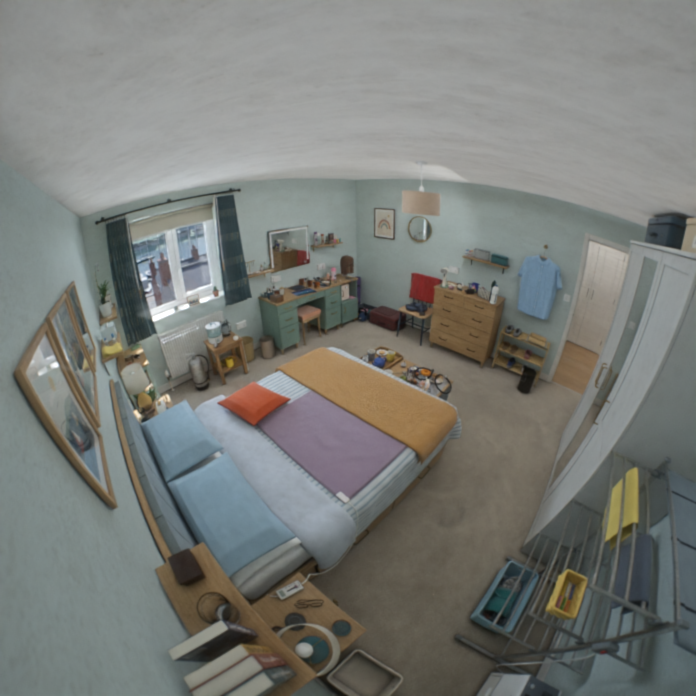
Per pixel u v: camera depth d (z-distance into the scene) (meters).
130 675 0.134
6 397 0.234
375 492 1.498
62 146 0.357
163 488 1.182
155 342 2.958
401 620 1.190
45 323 0.480
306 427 1.931
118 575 0.313
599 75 0.179
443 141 1.027
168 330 3.008
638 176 0.521
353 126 0.899
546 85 0.283
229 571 0.905
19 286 0.365
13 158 0.263
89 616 0.161
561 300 2.740
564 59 0.184
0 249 0.272
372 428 1.911
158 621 0.309
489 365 3.626
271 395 2.076
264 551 1.017
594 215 1.999
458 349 3.701
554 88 0.281
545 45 0.172
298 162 1.912
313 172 2.797
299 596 0.989
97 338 1.586
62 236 0.931
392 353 2.924
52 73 0.130
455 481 2.141
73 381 0.640
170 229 2.655
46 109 0.194
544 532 1.276
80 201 1.092
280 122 0.784
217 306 3.440
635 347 0.959
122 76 0.224
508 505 1.842
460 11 0.161
